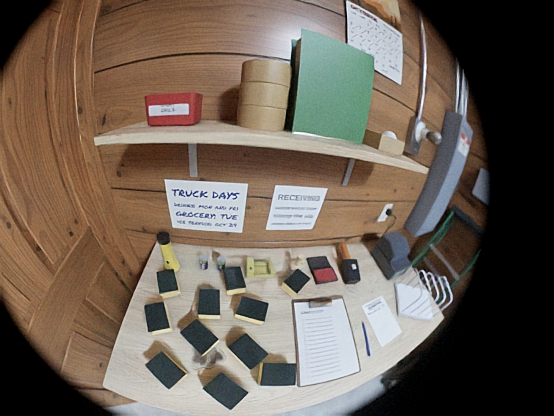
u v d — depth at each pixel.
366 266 0.565
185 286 0.514
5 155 0.142
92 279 0.483
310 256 0.660
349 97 0.266
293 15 0.297
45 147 0.292
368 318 0.342
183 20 0.311
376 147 0.329
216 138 0.256
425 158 0.478
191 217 0.631
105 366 0.300
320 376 0.210
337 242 0.720
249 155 0.515
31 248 0.215
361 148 0.279
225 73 0.398
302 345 0.316
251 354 0.285
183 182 0.558
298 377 0.224
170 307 0.430
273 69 0.252
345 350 0.264
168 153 0.512
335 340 0.306
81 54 0.302
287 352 0.305
